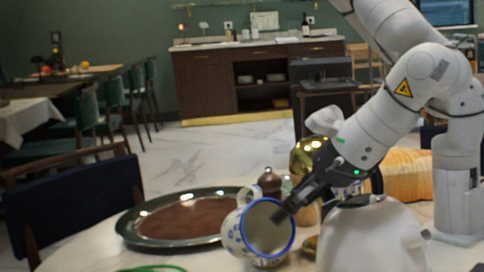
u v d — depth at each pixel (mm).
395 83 696
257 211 851
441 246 1053
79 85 4294
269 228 857
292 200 753
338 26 6419
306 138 1022
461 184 1048
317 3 6322
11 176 1434
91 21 5950
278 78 6053
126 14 5995
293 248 1084
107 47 6033
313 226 1188
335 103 3923
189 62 5732
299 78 3897
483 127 1060
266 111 6000
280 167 4177
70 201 1566
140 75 4931
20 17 5822
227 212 1272
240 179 1558
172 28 6108
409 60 678
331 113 774
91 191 1621
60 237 1547
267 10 6242
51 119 5712
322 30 6375
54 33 5546
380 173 827
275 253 786
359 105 6615
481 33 6737
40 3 5827
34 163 1515
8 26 5821
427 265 841
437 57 660
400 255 795
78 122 3139
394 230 801
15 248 1440
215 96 5849
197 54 5729
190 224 1217
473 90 1013
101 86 6109
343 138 737
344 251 799
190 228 1194
